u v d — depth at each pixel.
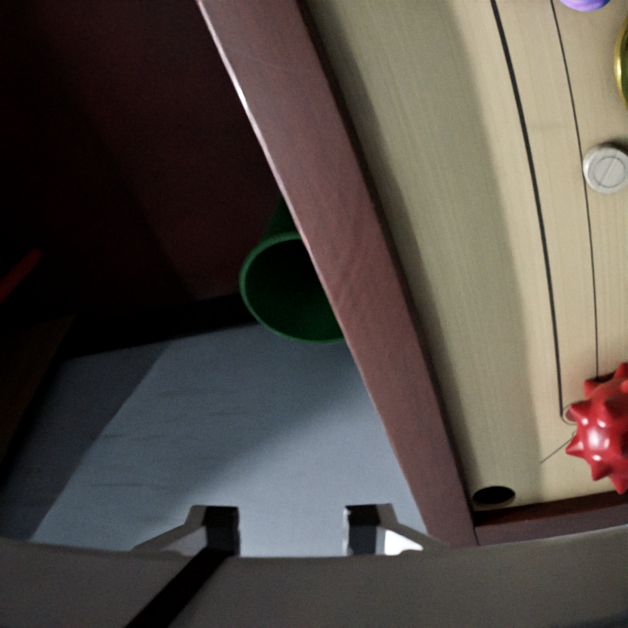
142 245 1.200
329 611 0.112
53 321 1.357
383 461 0.835
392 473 0.815
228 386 1.065
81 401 1.186
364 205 0.348
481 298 0.405
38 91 0.984
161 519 0.890
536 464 0.521
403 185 0.356
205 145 1.030
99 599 0.113
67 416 1.166
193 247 1.187
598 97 0.295
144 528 0.887
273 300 1.010
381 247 0.366
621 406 0.386
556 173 0.333
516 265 0.382
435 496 0.540
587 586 0.112
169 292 1.276
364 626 0.107
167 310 1.295
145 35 0.897
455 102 0.315
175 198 1.114
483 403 0.474
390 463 0.829
